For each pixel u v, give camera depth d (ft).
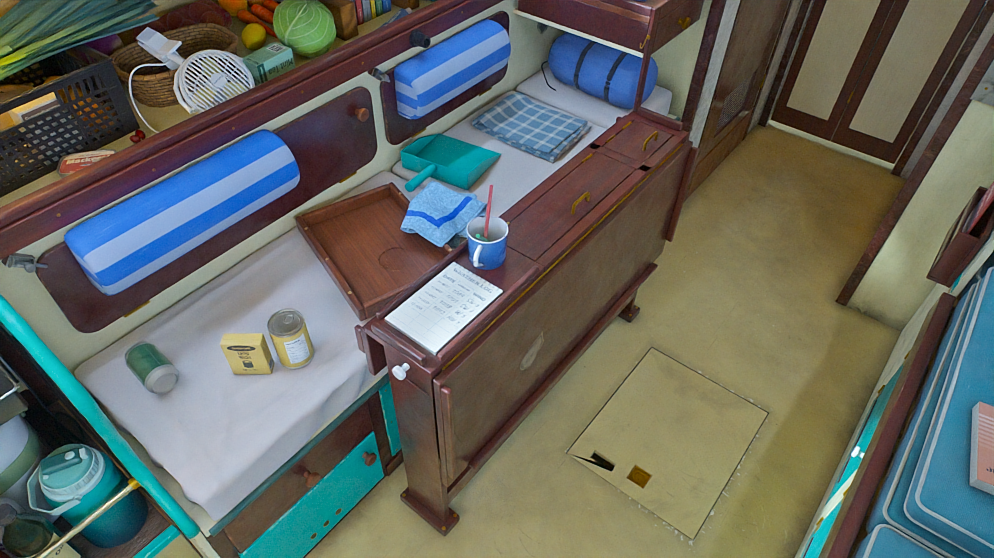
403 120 5.972
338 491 5.148
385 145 6.009
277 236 5.463
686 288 7.518
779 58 9.118
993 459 3.700
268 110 4.728
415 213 5.296
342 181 5.690
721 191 8.792
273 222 5.293
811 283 7.595
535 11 6.424
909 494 3.794
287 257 5.239
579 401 6.429
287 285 5.029
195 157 4.433
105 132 4.469
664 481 5.841
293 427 4.191
